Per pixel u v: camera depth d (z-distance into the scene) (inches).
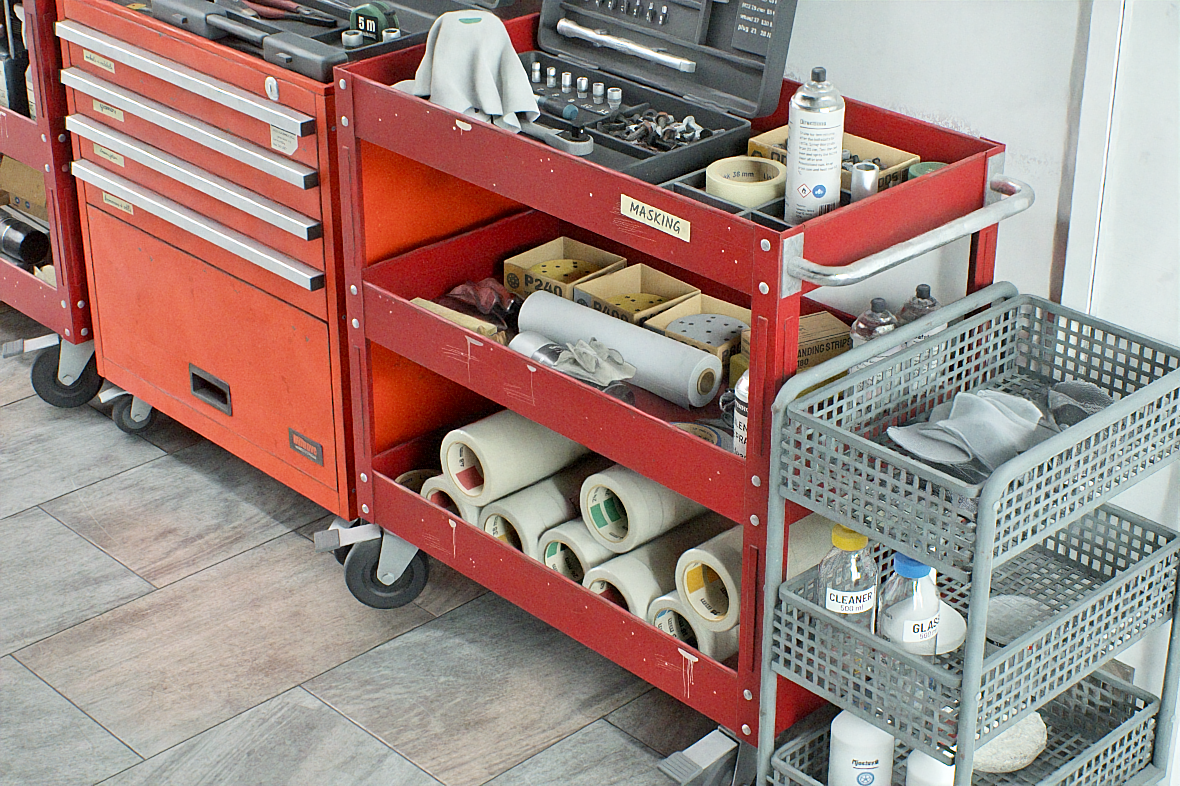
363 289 115.91
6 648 121.65
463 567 117.23
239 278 126.67
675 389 108.82
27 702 116.99
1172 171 96.73
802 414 92.34
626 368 106.90
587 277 119.37
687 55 113.30
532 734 114.39
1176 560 101.27
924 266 109.20
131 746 113.46
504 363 108.78
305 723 115.26
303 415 125.95
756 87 110.22
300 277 119.98
